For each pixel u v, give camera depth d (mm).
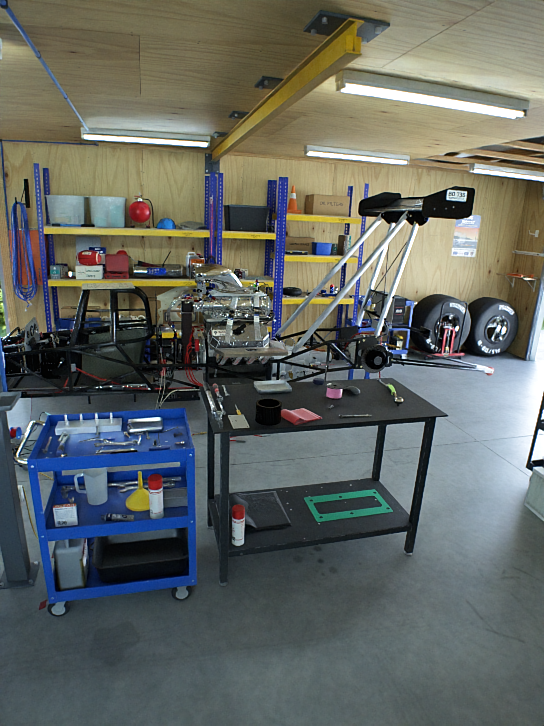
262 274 6148
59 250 5429
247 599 2298
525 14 1597
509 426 4508
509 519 3026
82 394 3860
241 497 2752
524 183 6734
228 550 2321
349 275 6464
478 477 3544
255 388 2619
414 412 2381
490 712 1754
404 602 2314
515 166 5548
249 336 4053
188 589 2249
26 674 1822
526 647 2055
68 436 2137
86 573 2165
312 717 1727
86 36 2028
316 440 4051
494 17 1648
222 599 2289
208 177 5574
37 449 1979
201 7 1719
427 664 1968
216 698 1786
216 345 4012
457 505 3170
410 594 2368
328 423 2206
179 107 3393
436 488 3373
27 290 5467
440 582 2457
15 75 2623
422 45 1983
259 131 4224
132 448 2069
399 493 3293
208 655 1976
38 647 1951
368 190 6169
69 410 4410
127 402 4671
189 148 5441
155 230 5134
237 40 2048
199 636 2069
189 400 4791
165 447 2073
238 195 5767
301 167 5858
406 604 2302
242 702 1775
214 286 5991
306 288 6361
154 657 1949
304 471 3536
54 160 5131
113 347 3875
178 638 2052
